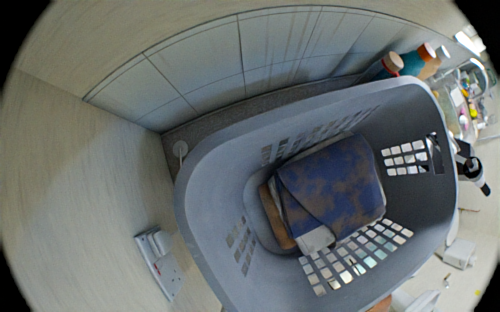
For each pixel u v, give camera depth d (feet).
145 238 0.804
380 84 0.624
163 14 0.406
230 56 0.848
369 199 1.162
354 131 1.458
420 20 0.486
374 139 1.395
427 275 3.021
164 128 1.452
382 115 1.086
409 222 0.957
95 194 0.569
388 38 0.813
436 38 0.627
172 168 1.516
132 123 1.073
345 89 0.624
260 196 1.429
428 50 0.578
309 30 0.743
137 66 0.598
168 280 0.806
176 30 0.525
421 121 0.804
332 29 0.742
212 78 1.017
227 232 0.925
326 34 0.794
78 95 0.507
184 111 1.317
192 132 1.524
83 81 0.460
